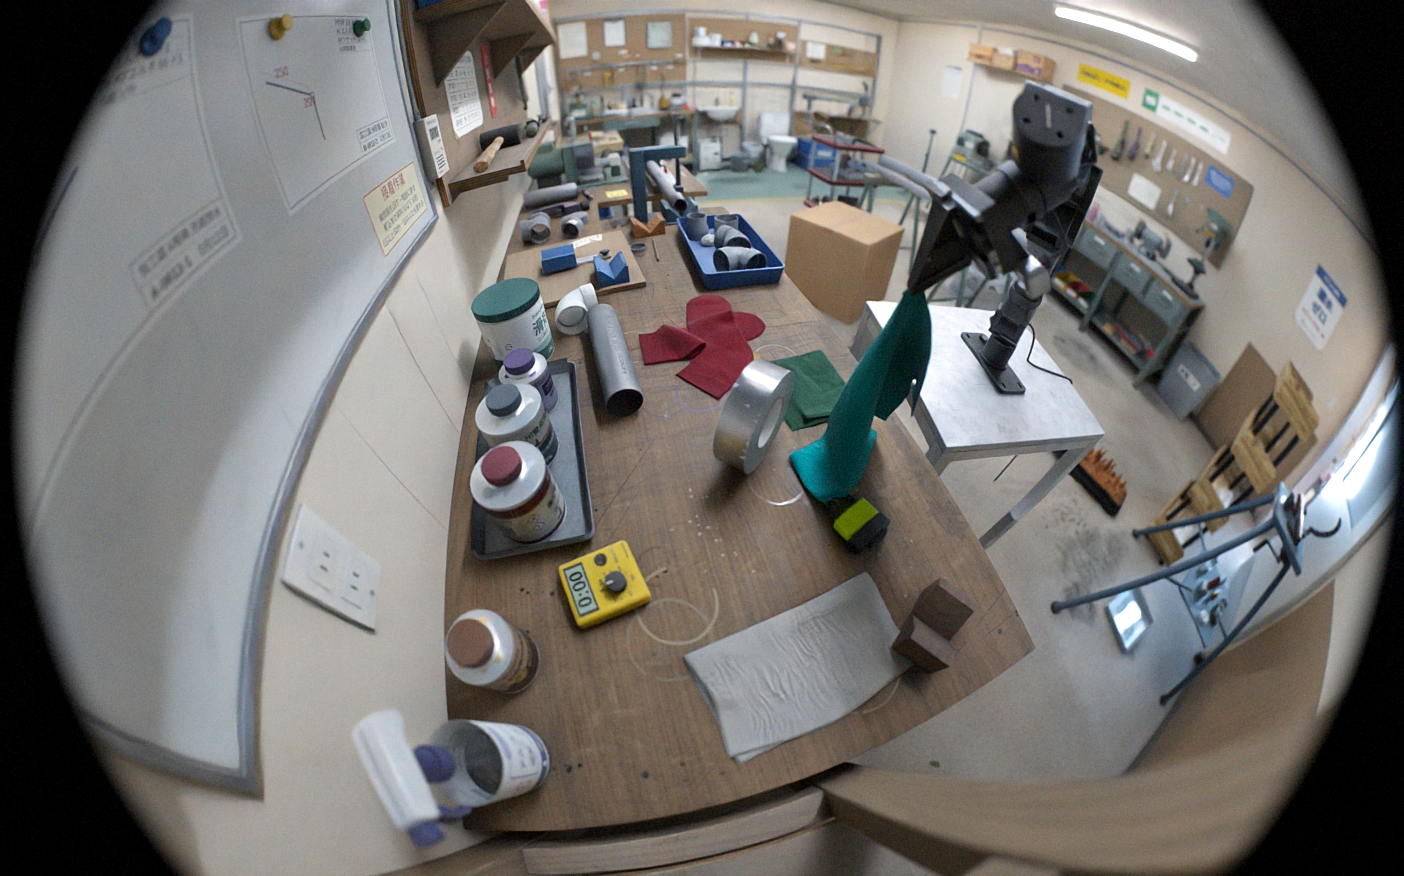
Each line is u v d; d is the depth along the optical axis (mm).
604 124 3588
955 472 1569
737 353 726
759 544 491
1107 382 2028
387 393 395
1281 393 452
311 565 211
